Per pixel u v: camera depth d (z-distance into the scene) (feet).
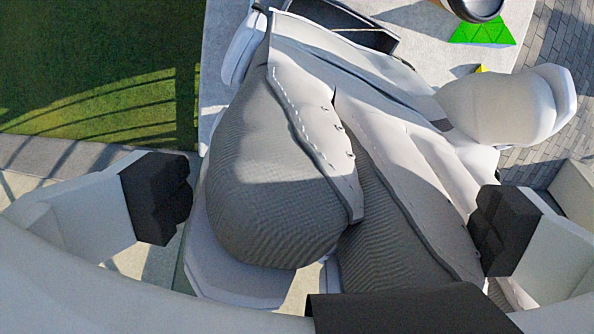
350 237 0.214
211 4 0.837
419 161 0.264
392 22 0.933
